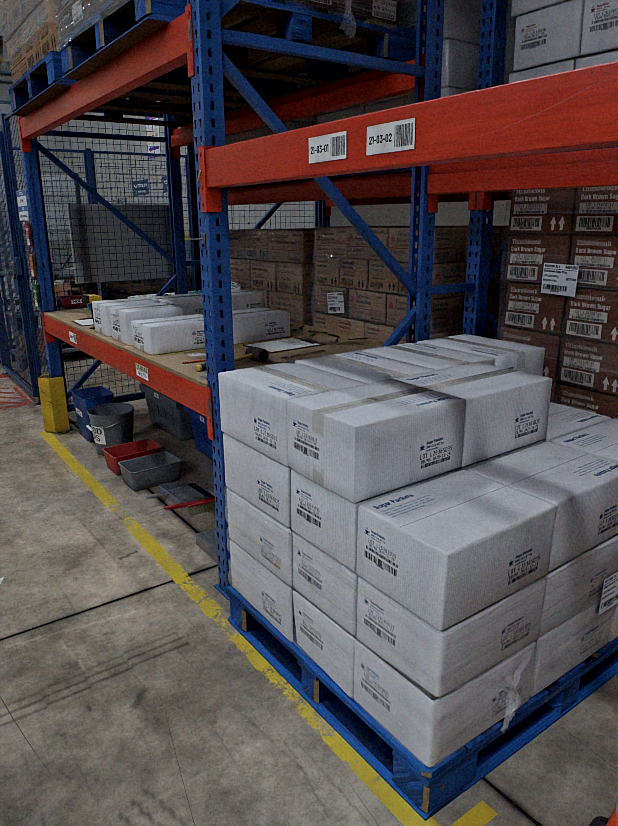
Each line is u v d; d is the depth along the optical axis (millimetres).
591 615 1796
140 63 2238
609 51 2201
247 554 2098
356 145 1393
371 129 1343
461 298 3164
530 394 1867
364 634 1614
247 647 2150
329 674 1790
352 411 1598
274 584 1968
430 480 1692
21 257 4720
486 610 1455
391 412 1587
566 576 1651
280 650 2108
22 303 4836
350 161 1419
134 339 2903
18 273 4713
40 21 2957
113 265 4570
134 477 3373
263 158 1703
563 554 1608
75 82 2910
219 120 1969
